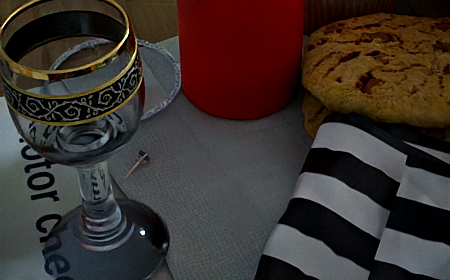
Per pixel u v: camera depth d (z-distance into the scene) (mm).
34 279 398
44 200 430
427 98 425
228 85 450
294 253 387
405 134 426
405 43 455
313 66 450
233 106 457
